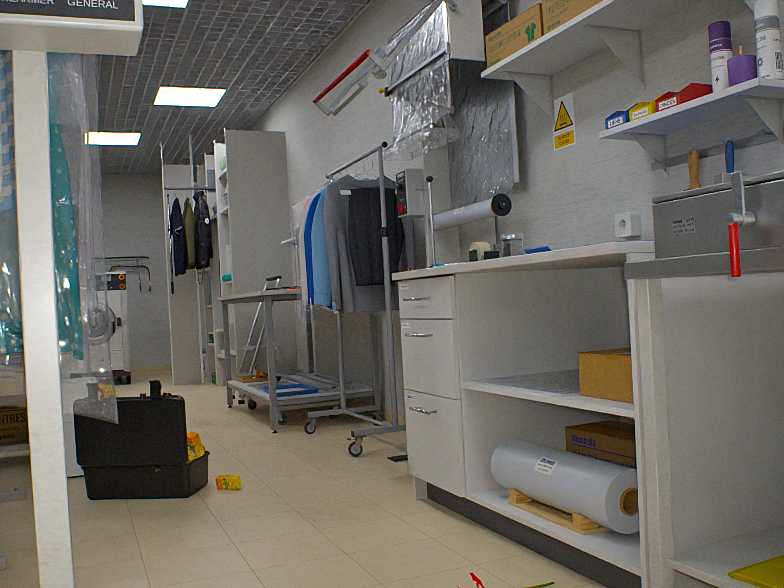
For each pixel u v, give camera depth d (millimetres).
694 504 1838
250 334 6825
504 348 2670
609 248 1783
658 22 2578
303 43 5689
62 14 840
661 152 2579
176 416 3164
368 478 3425
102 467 3224
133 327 10479
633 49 2654
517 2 3380
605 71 2853
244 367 6877
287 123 6990
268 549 2480
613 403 1927
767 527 1932
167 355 10643
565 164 3119
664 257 1599
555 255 1985
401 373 4808
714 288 1879
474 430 2617
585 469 2116
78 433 3205
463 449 2614
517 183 3462
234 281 6864
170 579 2235
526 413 2698
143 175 10581
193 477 3267
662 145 2582
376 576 2183
